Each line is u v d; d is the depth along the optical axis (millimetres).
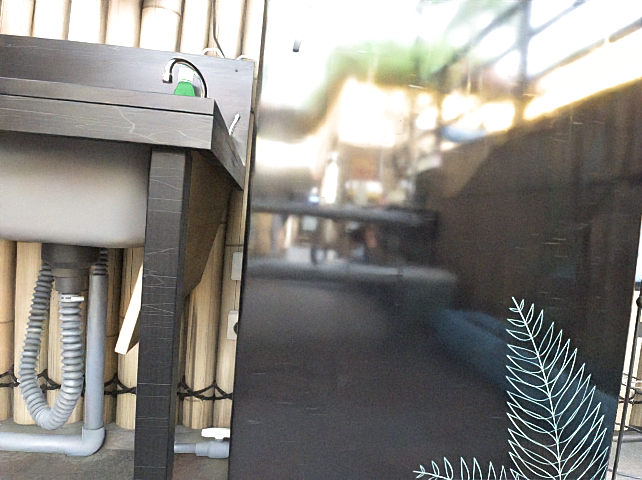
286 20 464
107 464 965
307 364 490
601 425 555
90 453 976
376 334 500
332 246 487
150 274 450
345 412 500
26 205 485
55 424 711
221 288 1126
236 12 1070
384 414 508
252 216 472
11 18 984
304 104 473
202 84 891
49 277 864
